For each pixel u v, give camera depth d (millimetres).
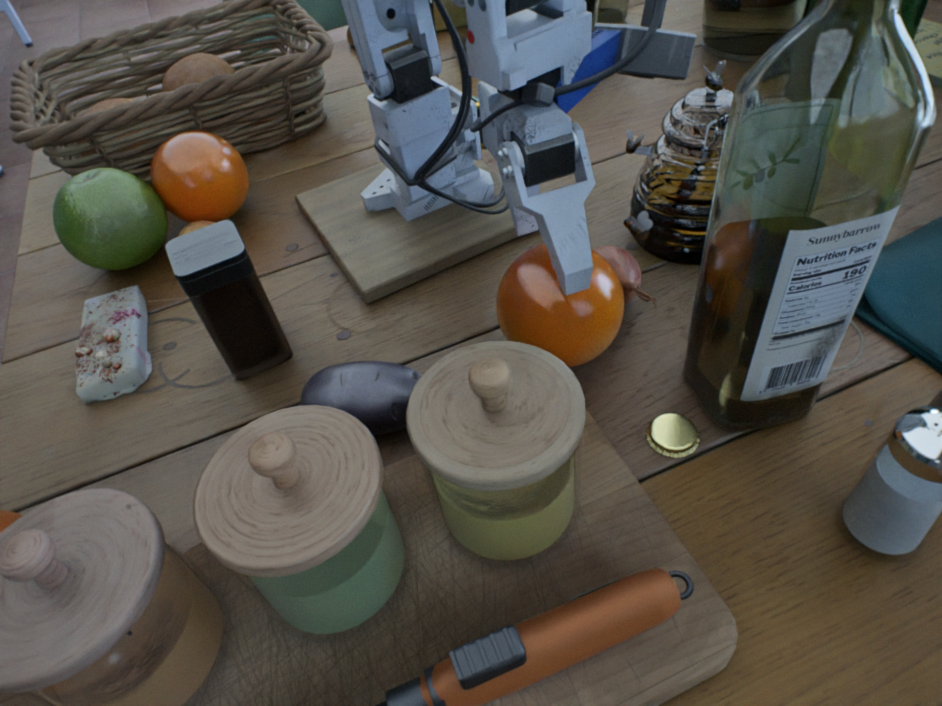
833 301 313
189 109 623
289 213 605
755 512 351
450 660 278
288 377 459
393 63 441
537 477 268
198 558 351
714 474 370
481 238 523
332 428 292
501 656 266
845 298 314
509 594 319
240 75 621
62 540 268
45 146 605
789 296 304
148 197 545
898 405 388
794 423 387
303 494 270
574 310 379
